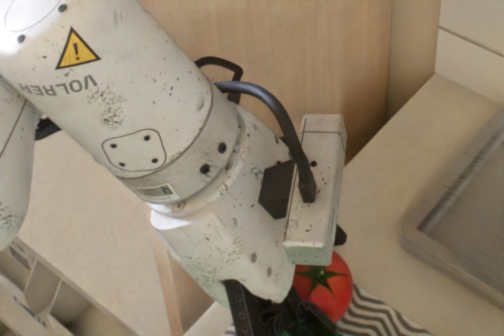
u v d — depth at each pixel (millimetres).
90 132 448
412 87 944
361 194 774
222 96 506
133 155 461
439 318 679
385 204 765
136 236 980
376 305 688
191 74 477
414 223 722
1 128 426
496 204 756
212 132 482
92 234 983
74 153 1077
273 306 571
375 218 754
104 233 983
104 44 424
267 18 714
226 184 495
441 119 843
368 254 726
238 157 502
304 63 793
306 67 799
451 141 821
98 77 428
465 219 744
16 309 1249
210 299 818
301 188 495
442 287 700
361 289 699
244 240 511
